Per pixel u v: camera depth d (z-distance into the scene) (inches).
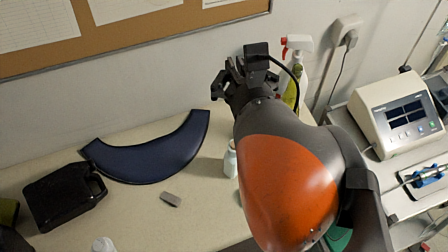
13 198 39.62
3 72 32.03
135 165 42.01
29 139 39.80
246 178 16.87
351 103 48.58
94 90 38.19
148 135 44.46
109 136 44.20
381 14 47.30
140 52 36.81
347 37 44.70
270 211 15.38
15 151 40.33
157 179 41.24
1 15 28.30
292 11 40.73
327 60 50.27
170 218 39.03
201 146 43.90
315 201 15.58
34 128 38.90
